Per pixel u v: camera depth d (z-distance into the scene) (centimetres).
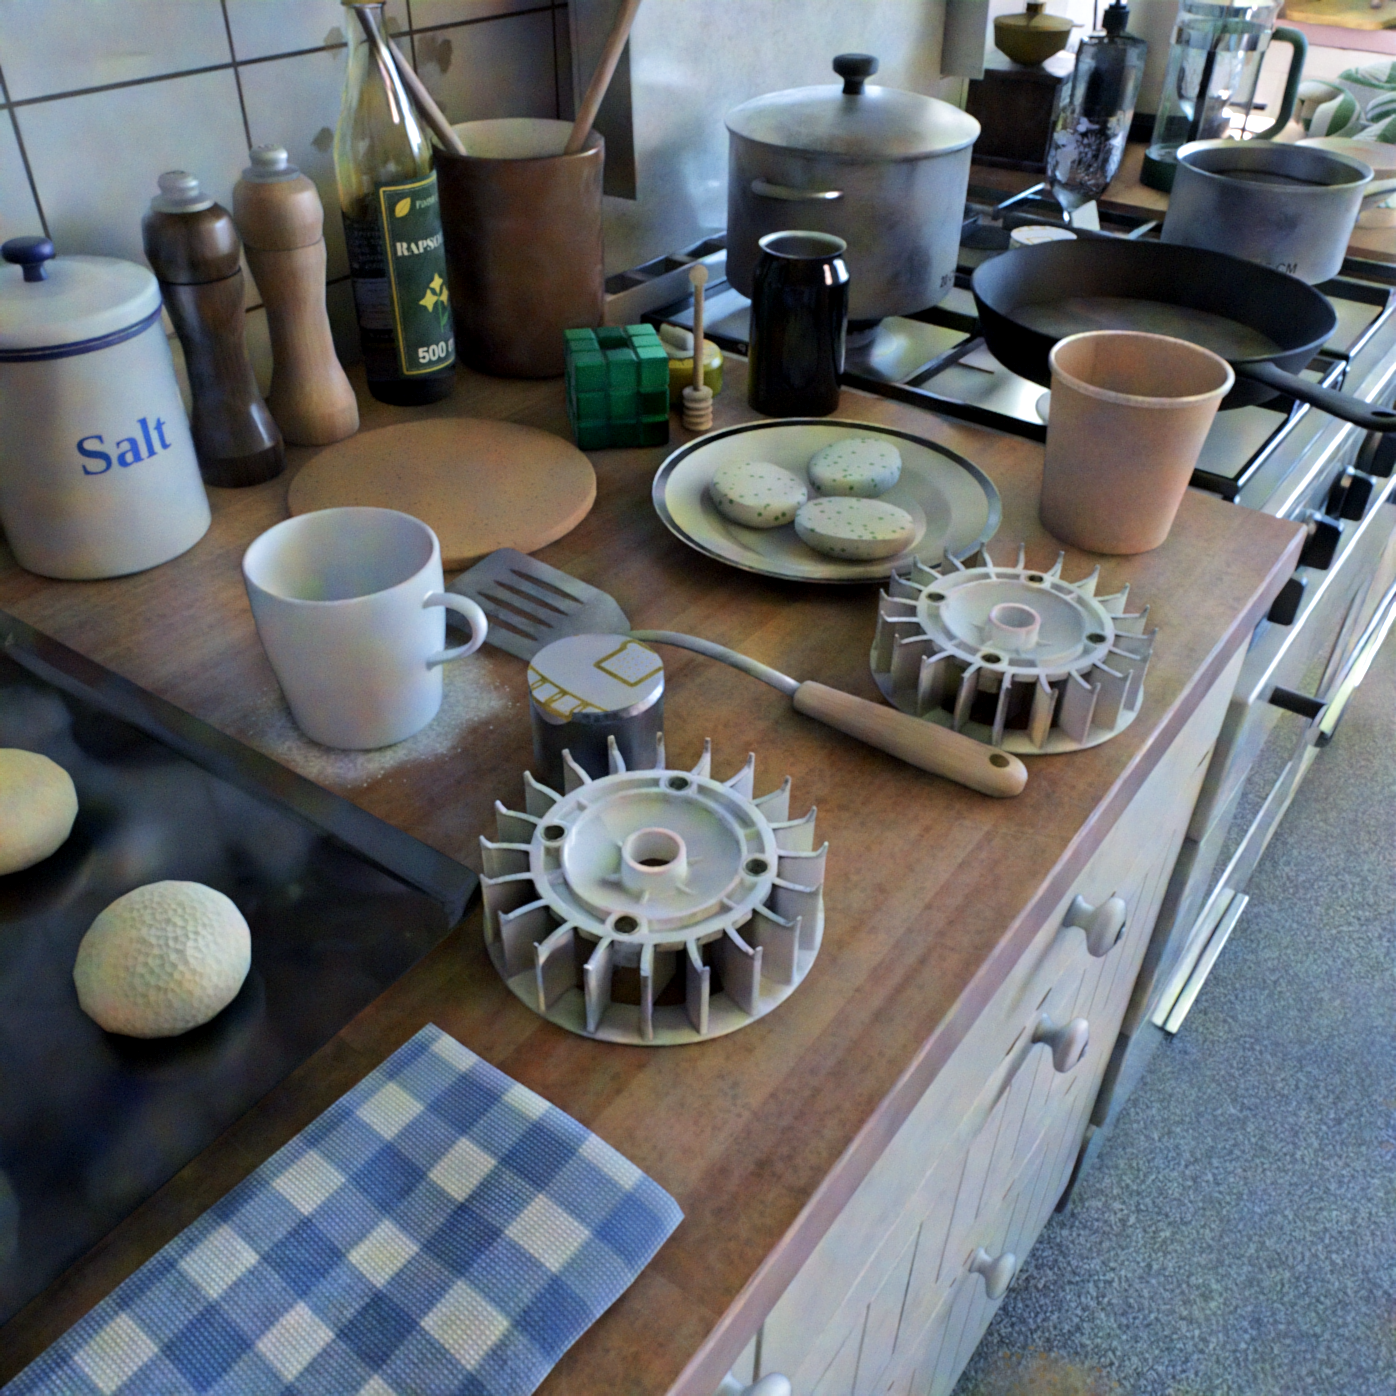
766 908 50.9
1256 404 91.2
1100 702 60.0
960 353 100.5
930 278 100.3
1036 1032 70.3
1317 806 182.2
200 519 73.6
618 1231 38.0
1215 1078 144.3
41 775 52.2
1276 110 238.2
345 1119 40.4
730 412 89.5
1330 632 116.3
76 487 66.9
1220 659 67.9
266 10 79.6
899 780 57.5
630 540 74.8
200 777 56.8
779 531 75.2
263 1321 35.5
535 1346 35.5
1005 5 158.3
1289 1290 124.4
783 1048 45.5
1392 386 107.4
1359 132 141.0
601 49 92.1
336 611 52.9
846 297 83.3
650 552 73.7
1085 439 70.4
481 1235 37.6
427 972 48.1
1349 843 176.0
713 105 108.2
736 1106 43.5
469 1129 40.1
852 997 47.4
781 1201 40.7
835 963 48.7
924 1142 57.0
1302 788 185.4
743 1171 41.5
